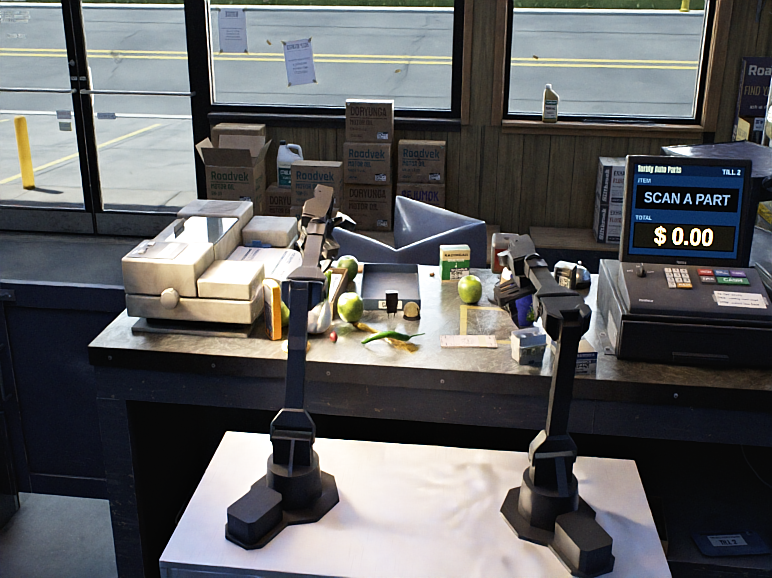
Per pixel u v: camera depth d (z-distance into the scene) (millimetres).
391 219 5658
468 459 1967
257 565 1620
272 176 5960
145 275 2151
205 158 5175
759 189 3587
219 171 5218
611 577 1593
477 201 5819
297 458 1781
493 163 5719
